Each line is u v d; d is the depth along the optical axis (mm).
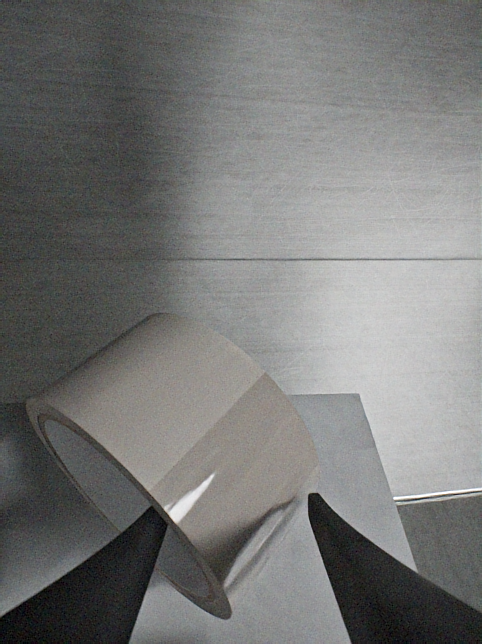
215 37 201
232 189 264
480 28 217
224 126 233
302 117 236
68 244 276
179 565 162
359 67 221
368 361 261
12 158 229
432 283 318
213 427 117
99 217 264
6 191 243
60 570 170
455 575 189
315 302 289
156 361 127
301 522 194
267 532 124
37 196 248
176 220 274
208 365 127
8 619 67
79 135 226
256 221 285
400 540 194
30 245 272
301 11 199
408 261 332
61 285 268
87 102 214
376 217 298
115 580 80
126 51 200
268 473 123
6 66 198
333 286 302
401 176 275
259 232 292
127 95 215
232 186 262
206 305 274
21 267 274
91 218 264
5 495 185
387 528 197
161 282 282
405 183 280
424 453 226
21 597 163
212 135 236
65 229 267
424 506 207
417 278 320
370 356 264
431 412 243
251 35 203
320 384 246
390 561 86
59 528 179
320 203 281
